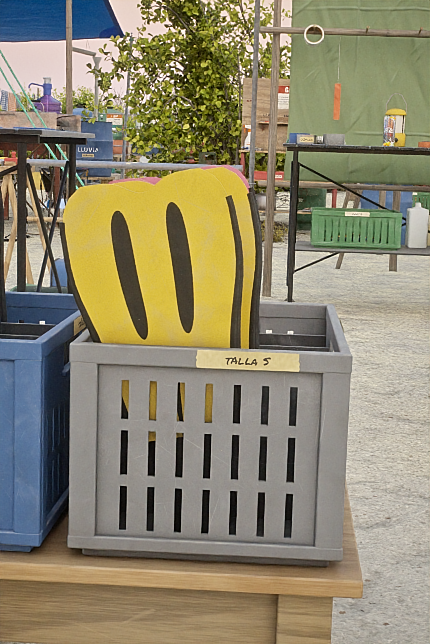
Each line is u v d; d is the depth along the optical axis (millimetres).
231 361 1205
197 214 1192
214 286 1204
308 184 5723
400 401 3410
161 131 10824
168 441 1229
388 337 4592
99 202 1196
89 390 1219
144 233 1199
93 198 1196
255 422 1221
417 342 4492
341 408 1207
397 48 5609
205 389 1219
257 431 1222
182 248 1198
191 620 1272
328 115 5678
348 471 2644
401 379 3744
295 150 4954
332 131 5689
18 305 1607
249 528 1239
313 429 1219
